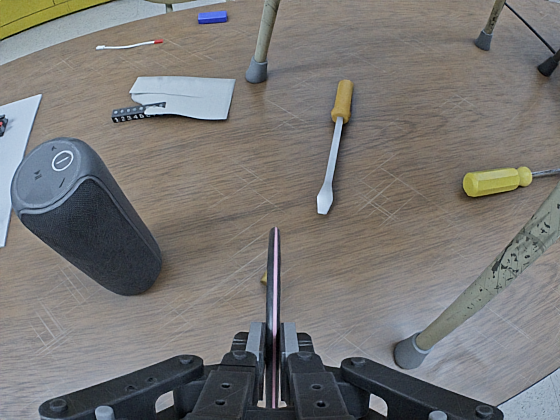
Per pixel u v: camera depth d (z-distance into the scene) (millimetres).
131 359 317
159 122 460
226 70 510
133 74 511
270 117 463
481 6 649
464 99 491
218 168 424
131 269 293
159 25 576
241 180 416
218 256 371
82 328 329
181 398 109
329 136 448
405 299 349
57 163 209
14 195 197
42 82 514
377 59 527
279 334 157
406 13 604
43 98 494
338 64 518
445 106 481
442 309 342
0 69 545
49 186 200
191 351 324
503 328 329
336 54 530
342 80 470
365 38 555
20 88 511
